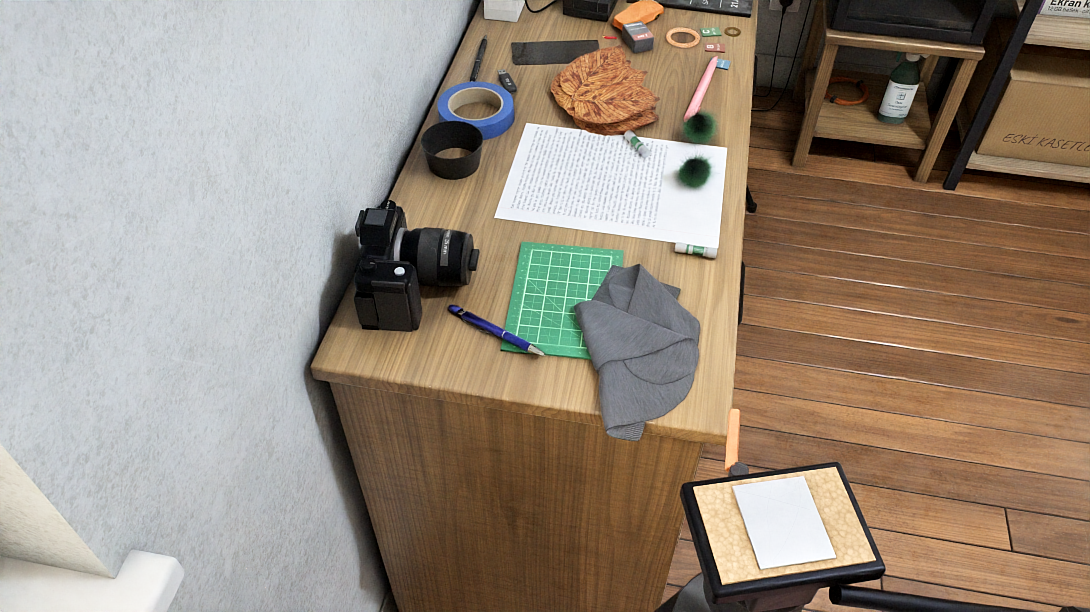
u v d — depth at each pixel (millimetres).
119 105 617
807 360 2031
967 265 2238
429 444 1109
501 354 1017
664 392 981
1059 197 2414
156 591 693
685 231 1154
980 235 2312
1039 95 2215
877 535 1742
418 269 1030
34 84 534
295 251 950
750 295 2168
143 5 627
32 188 545
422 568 1400
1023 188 2438
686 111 1329
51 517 627
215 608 885
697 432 954
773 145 2554
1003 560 1709
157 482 741
